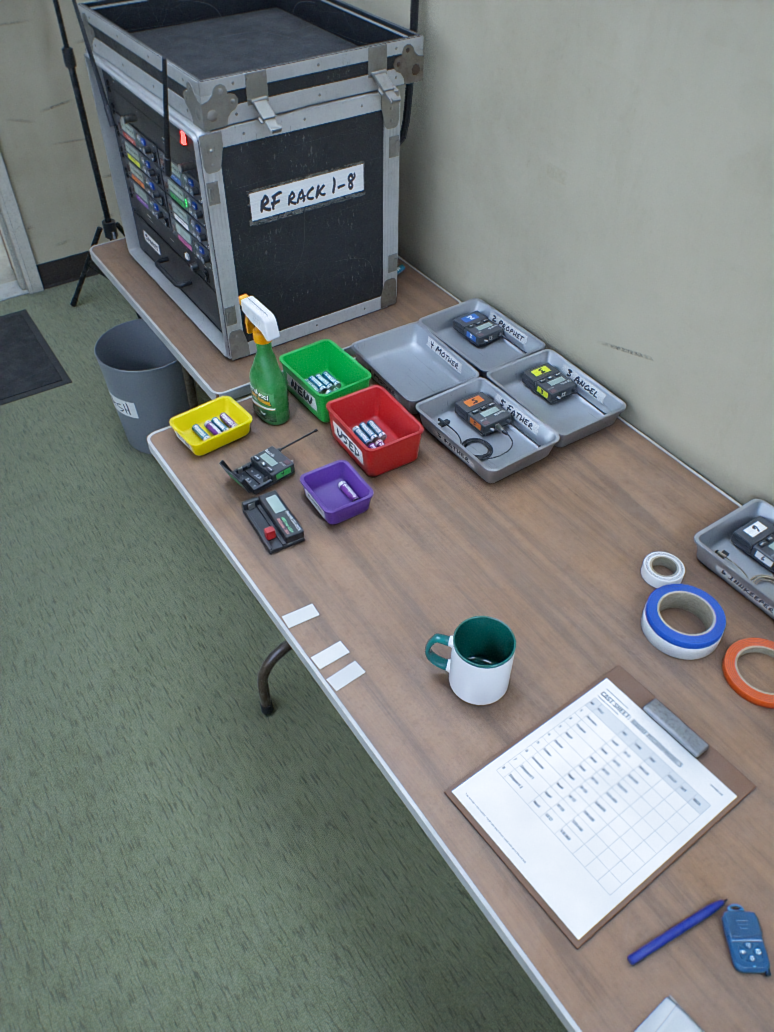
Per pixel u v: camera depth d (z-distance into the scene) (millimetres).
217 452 1494
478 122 1591
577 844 995
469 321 1745
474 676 1082
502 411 1534
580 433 1502
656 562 1307
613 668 1172
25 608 2182
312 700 1994
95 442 2651
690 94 1195
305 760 1884
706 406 1398
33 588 2229
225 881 1695
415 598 1262
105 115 1771
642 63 1241
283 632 1229
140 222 1899
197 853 1734
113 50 1571
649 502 1412
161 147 1602
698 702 1139
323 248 1651
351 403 1509
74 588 2230
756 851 995
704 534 1304
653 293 1397
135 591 2225
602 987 891
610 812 1023
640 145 1302
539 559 1320
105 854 1731
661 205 1313
